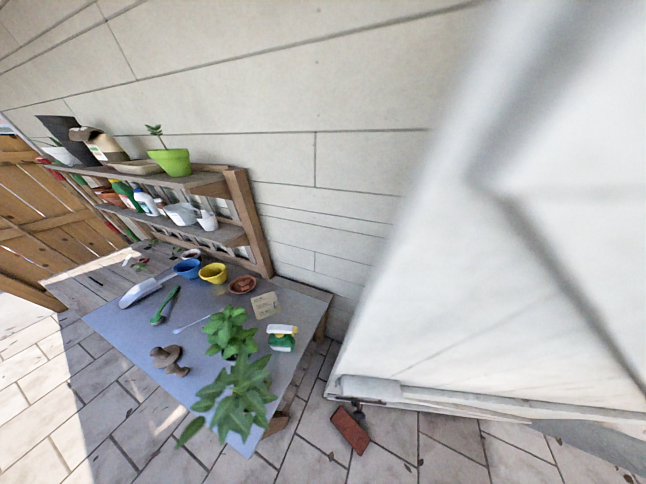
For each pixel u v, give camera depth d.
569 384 0.319
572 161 0.056
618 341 0.144
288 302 0.841
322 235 0.660
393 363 0.333
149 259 1.150
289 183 0.563
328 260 0.746
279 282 0.956
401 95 0.326
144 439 0.946
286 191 0.590
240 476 0.839
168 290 0.917
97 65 0.566
